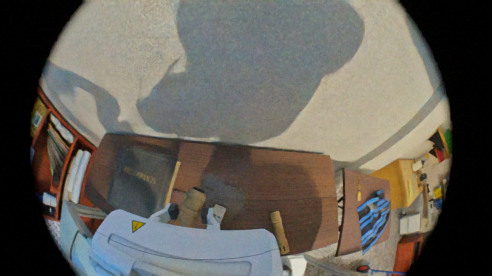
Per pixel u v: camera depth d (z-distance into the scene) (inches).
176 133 16.30
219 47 6.67
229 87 9.65
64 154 11.99
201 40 6.15
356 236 10.98
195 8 4.14
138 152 13.65
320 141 15.49
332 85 8.00
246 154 16.33
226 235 3.94
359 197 14.43
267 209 12.95
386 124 9.81
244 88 9.66
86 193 9.31
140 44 5.46
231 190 13.83
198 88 9.78
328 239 10.64
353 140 14.36
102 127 15.75
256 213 12.67
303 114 11.54
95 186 10.59
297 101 10.23
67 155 13.13
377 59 4.34
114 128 15.92
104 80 7.22
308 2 3.27
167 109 12.08
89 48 3.31
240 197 13.50
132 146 13.97
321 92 8.88
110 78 7.29
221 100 10.95
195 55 7.12
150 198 11.06
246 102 11.00
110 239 2.02
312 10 3.64
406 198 11.51
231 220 12.10
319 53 6.05
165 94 10.22
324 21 4.00
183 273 2.08
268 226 11.93
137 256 2.05
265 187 14.30
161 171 12.86
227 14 4.67
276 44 6.21
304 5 3.52
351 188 15.50
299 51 6.32
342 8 2.70
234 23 5.20
